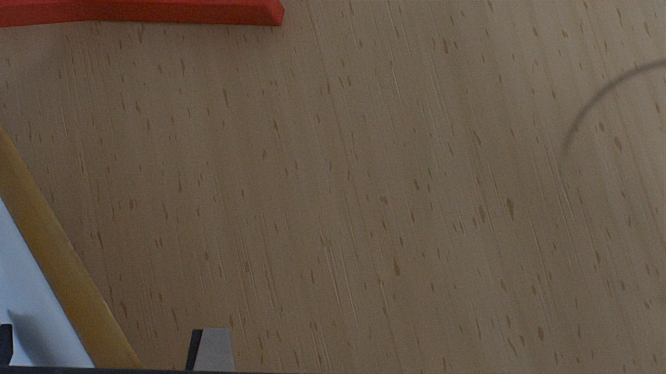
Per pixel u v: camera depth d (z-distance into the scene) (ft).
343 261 1.120
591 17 1.131
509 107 1.125
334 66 1.168
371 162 1.138
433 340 1.086
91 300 1.015
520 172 1.108
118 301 1.153
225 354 0.958
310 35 1.181
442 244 1.106
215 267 1.142
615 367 1.050
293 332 1.112
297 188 1.146
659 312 1.054
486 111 1.128
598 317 1.063
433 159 1.127
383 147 1.139
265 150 1.161
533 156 1.109
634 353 1.049
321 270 1.122
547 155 1.107
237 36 1.196
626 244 1.073
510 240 1.094
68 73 1.222
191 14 1.193
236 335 1.122
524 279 1.083
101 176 1.188
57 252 1.033
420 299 1.097
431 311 1.093
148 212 1.169
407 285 1.103
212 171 1.166
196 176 1.168
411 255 1.109
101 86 1.212
